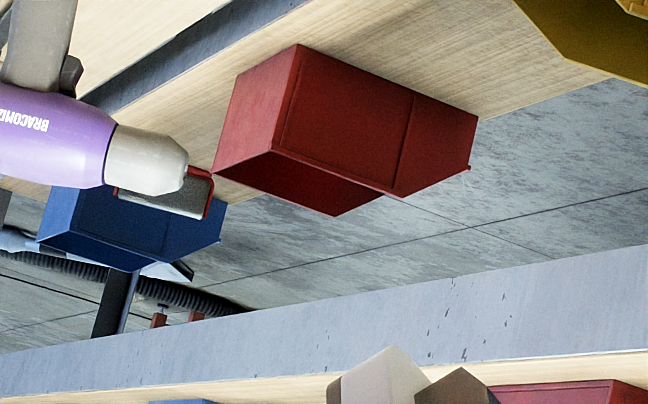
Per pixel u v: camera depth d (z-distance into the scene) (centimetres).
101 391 147.5
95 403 159.6
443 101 145.3
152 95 165.9
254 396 122.9
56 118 107.2
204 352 125.6
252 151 141.3
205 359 124.9
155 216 198.4
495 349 85.2
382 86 143.0
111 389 144.9
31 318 1022.3
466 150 145.9
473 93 141.3
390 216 553.1
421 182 143.5
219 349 122.8
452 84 140.4
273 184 152.4
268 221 604.9
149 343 138.9
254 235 633.7
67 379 158.8
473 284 89.7
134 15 149.5
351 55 139.6
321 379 105.5
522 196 490.6
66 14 110.9
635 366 76.1
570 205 487.9
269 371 112.4
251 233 631.6
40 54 109.5
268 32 139.1
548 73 132.1
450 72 137.6
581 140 426.8
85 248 208.3
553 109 409.0
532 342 82.0
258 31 139.8
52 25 110.1
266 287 731.0
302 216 584.1
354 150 141.0
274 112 139.4
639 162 432.5
